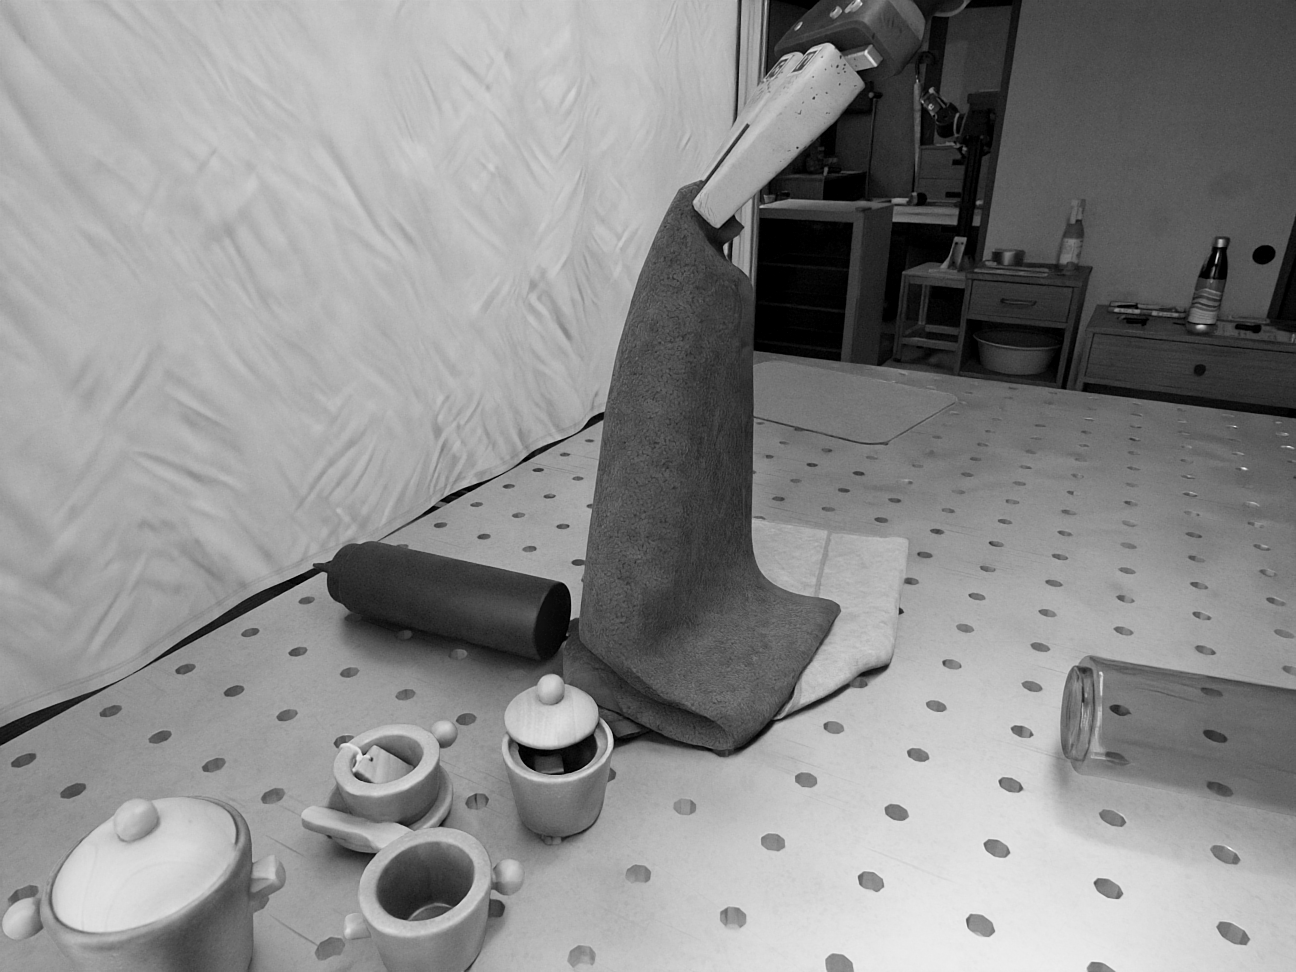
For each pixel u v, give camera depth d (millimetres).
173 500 580
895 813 458
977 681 555
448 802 442
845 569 687
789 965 368
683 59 1090
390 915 346
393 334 720
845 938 380
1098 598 651
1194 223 2629
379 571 597
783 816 448
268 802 469
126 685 555
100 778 476
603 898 401
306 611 639
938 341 4359
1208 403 2727
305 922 389
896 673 563
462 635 578
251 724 518
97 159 496
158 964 316
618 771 479
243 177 584
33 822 446
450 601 573
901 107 5471
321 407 672
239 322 604
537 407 944
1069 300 2542
